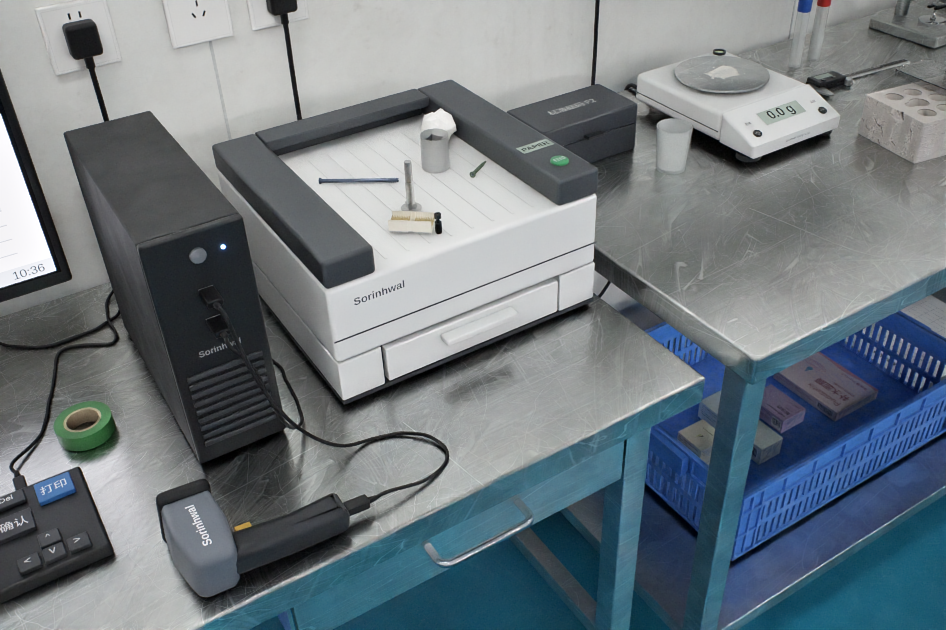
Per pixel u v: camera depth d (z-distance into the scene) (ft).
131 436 3.455
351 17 4.406
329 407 3.544
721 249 4.028
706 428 5.746
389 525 3.067
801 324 3.584
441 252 3.407
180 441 3.424
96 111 3.993
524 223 3.558
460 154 4.003
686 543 5.311
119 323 4.030
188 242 2.838
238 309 3.055
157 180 3.105
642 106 5.235
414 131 4.209
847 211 4.244
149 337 3.299
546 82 5.228
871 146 4.747
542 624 5.602
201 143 4.317
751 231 4.136
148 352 3.499
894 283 3.779
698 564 4.501
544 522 6.236
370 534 3.040
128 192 3.045
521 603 5.728
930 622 5.518
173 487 3.240
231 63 4.205
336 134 4.162
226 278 2.972
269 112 4.422
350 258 3.196
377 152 4.047
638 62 5.525
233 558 2.792
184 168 3.168
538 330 3.883
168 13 3.923
